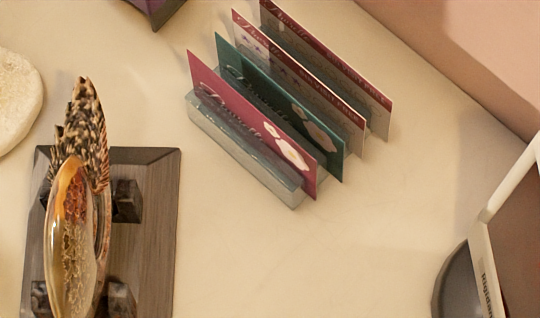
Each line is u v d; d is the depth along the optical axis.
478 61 0.665
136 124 0.701
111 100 0.706
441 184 0.684
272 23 0.686
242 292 0.665
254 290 0.665
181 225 0.679
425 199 0.681
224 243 0.675
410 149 0.692
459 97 0.702
